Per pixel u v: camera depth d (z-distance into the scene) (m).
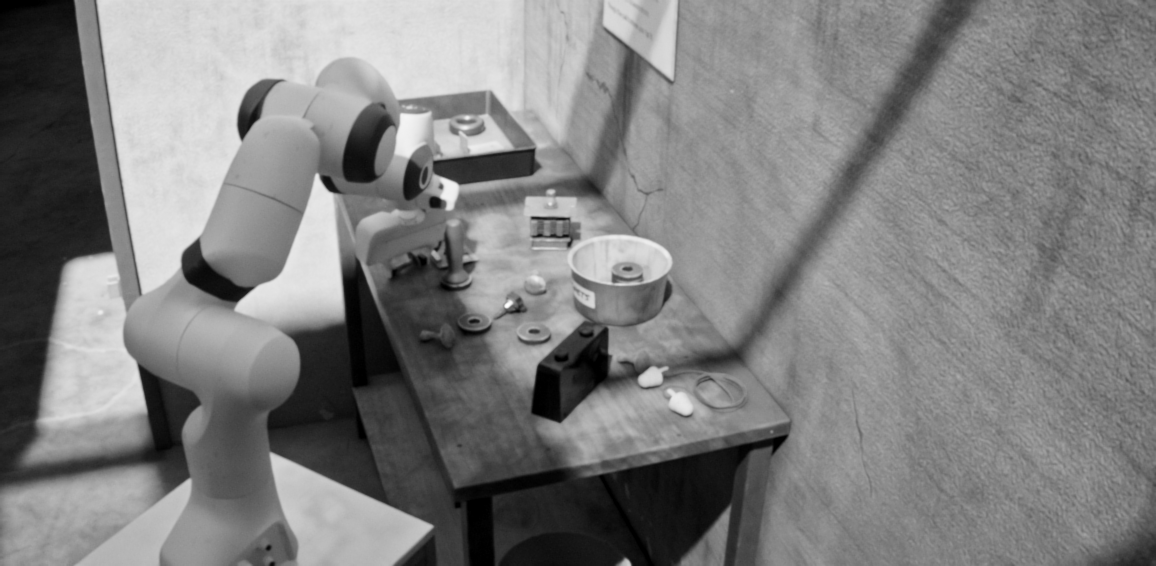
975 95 1.176
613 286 1.884
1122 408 1.027
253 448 1.392
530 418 1.702
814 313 1.601
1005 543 1.237
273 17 2.520
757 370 1.806
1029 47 1.077
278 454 2.972
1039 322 1.134
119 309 3.586
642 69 2.068
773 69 1.600
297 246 2.826
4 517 2.680
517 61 2.783
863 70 1.379
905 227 1.349
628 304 1.906
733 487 1.965
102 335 3.447
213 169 2.649
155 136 2.557
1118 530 1.049
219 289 1.351
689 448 1.668
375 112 1.442
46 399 3.136
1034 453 1.169
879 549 1.515
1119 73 0.962
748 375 1.814
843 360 1.542
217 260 1.320
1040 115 1.081
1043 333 1.130
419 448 2.744
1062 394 1.113
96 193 4.353
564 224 2.143
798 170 1.580
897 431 1.434
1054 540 1.150
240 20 2.496
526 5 2.696
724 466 1.990
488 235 2.209
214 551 1.403
